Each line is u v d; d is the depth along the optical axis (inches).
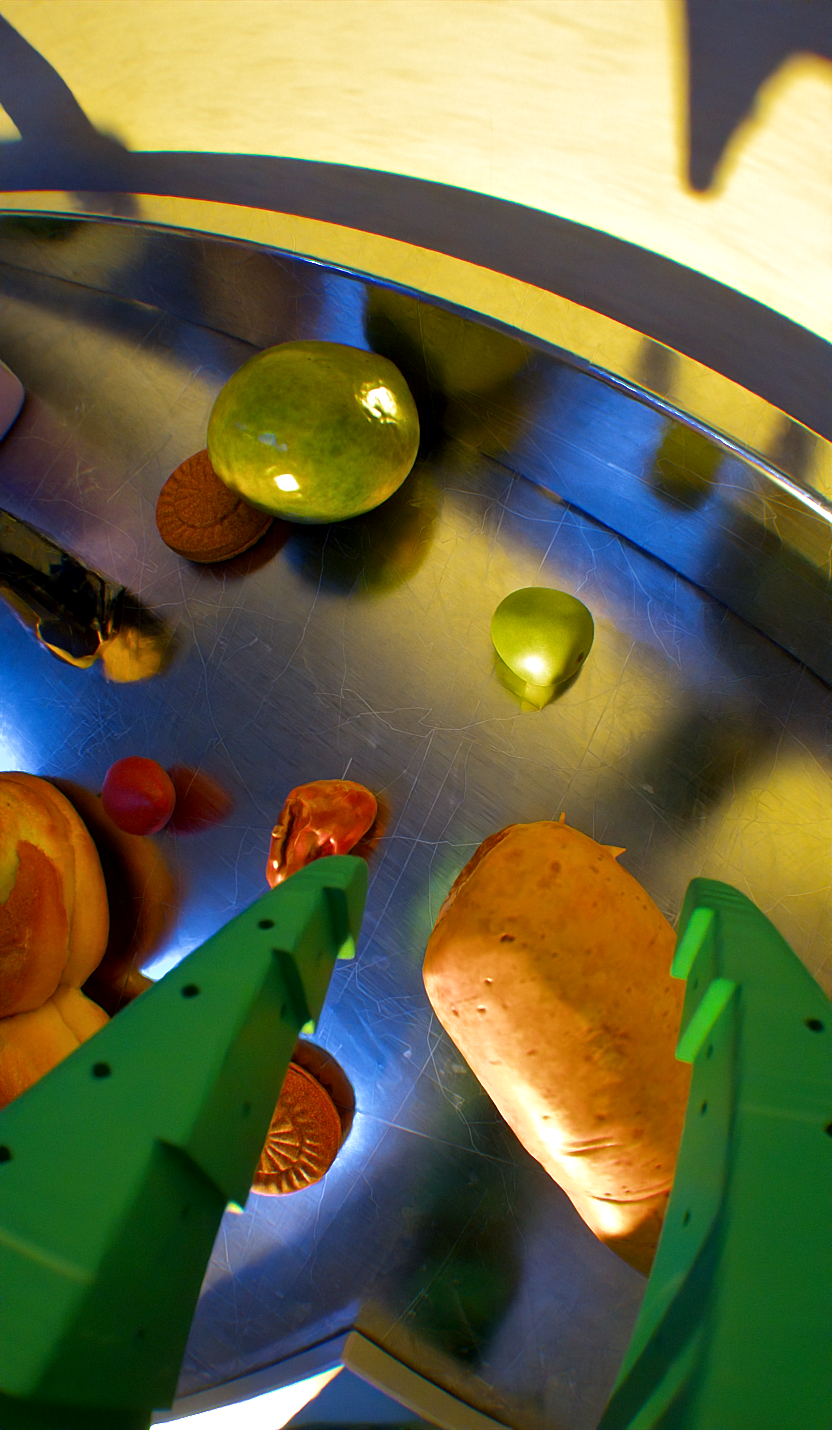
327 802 5.57
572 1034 3.75
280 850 5.52
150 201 5.90
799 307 4.02
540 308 4.44
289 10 3.14
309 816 5.49
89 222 6.28
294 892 2.20
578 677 6.21
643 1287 4.82
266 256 5.28
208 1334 5.30
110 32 3.74
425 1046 5.76
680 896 5.66
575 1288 4.94
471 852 6.06
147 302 8.26
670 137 3.19
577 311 4.39
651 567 6.30
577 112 3.41
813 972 5.28
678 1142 3.52
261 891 6.30
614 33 2.41
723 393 4.05
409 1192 5.46
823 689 5.78
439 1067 5.70
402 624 6.59
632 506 5.68
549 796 6.04
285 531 7.04
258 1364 5.13
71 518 7.72
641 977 3.89
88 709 7.05
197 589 7.09
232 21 3.42
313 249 5.02
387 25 3.11
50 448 8.14
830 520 3.84
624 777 5.96
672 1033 3.77
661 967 3.99
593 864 4.38
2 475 8.25
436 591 6.61
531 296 4.48
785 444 3.91
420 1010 5.84
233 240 5.32
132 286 7.91
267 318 6.68
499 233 5.51
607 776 5.99
